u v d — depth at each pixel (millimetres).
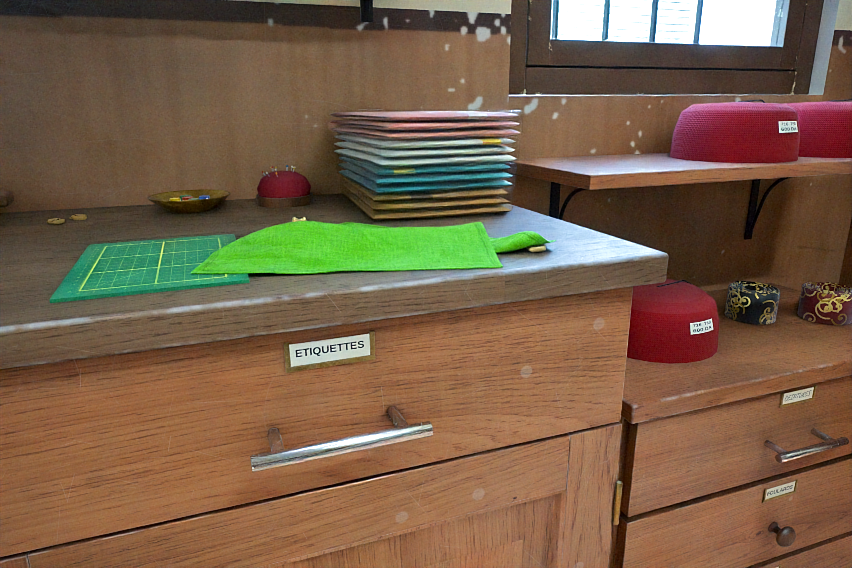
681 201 1146
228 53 808
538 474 576
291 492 488
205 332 413
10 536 420
